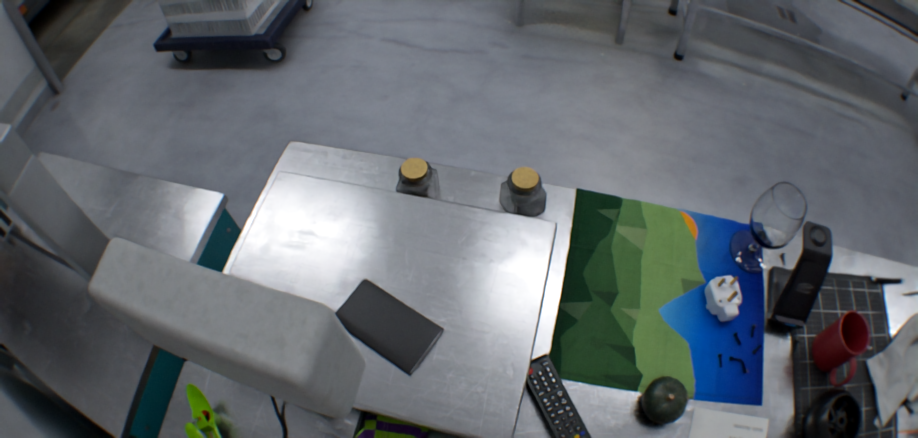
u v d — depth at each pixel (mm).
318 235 786
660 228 848
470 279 734
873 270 761
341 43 2525
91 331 860
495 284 728
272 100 2319
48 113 2535
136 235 991
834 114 2160
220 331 296
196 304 306
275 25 2318
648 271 804
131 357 831
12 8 1924
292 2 2429
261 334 294
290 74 2416
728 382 687
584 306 779
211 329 297
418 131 2146
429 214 798
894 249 1684
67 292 913
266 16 2391
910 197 1836
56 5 3642
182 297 309
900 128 2112
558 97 2224
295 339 292
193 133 2244
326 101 2284
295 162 968
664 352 726
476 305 712
